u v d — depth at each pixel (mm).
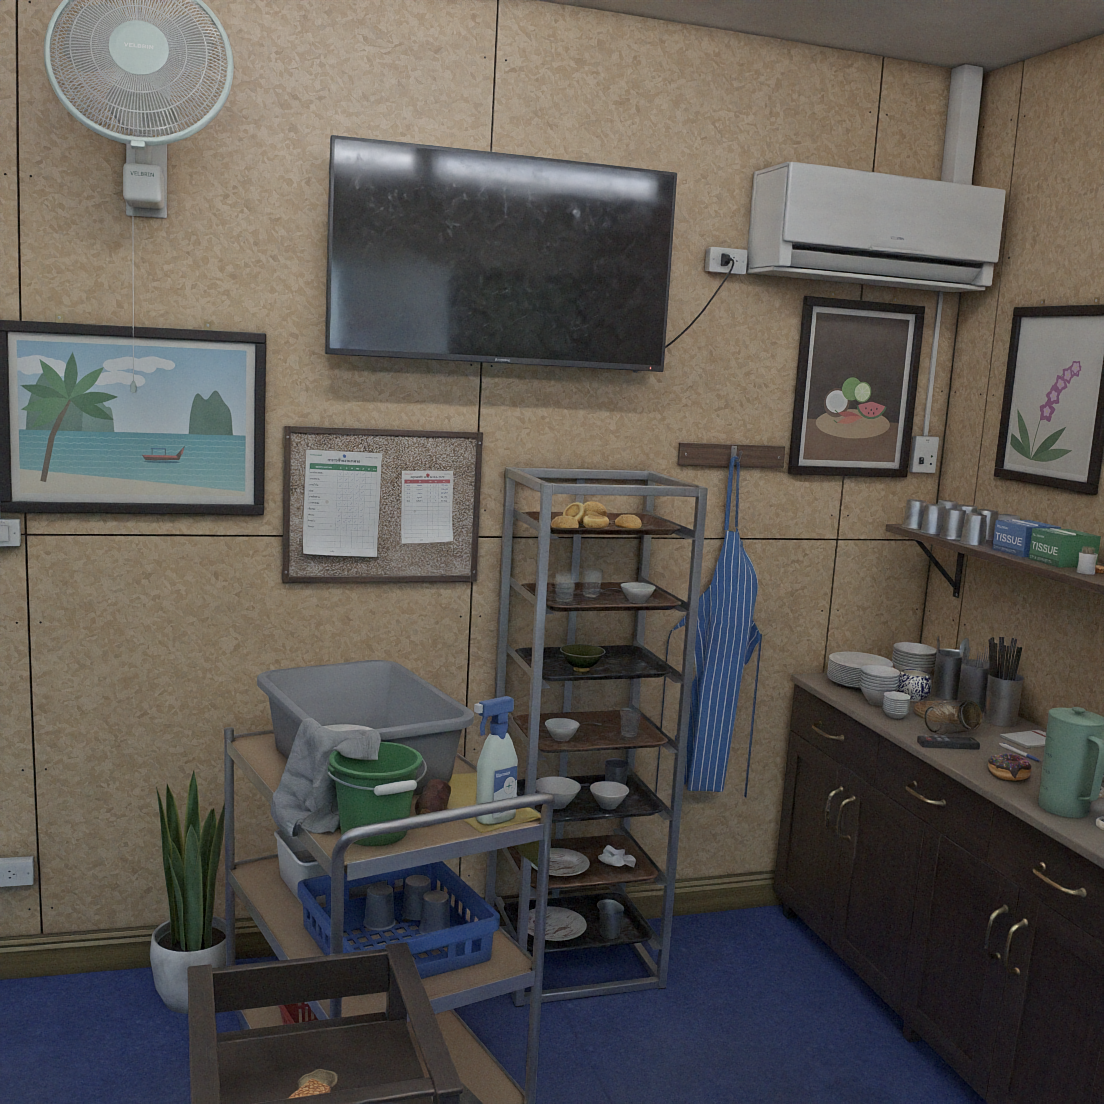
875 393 3507
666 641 3469
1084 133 3010
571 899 3434
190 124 2794
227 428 2955
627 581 3391
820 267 3202
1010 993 2572
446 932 2355
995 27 2957
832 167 3083
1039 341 3179
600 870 3231
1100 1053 2297
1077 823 2462
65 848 3049
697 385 3336
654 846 3599
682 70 3138
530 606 3315
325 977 2027
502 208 2942
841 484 3545
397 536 3143
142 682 3026
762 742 3643
